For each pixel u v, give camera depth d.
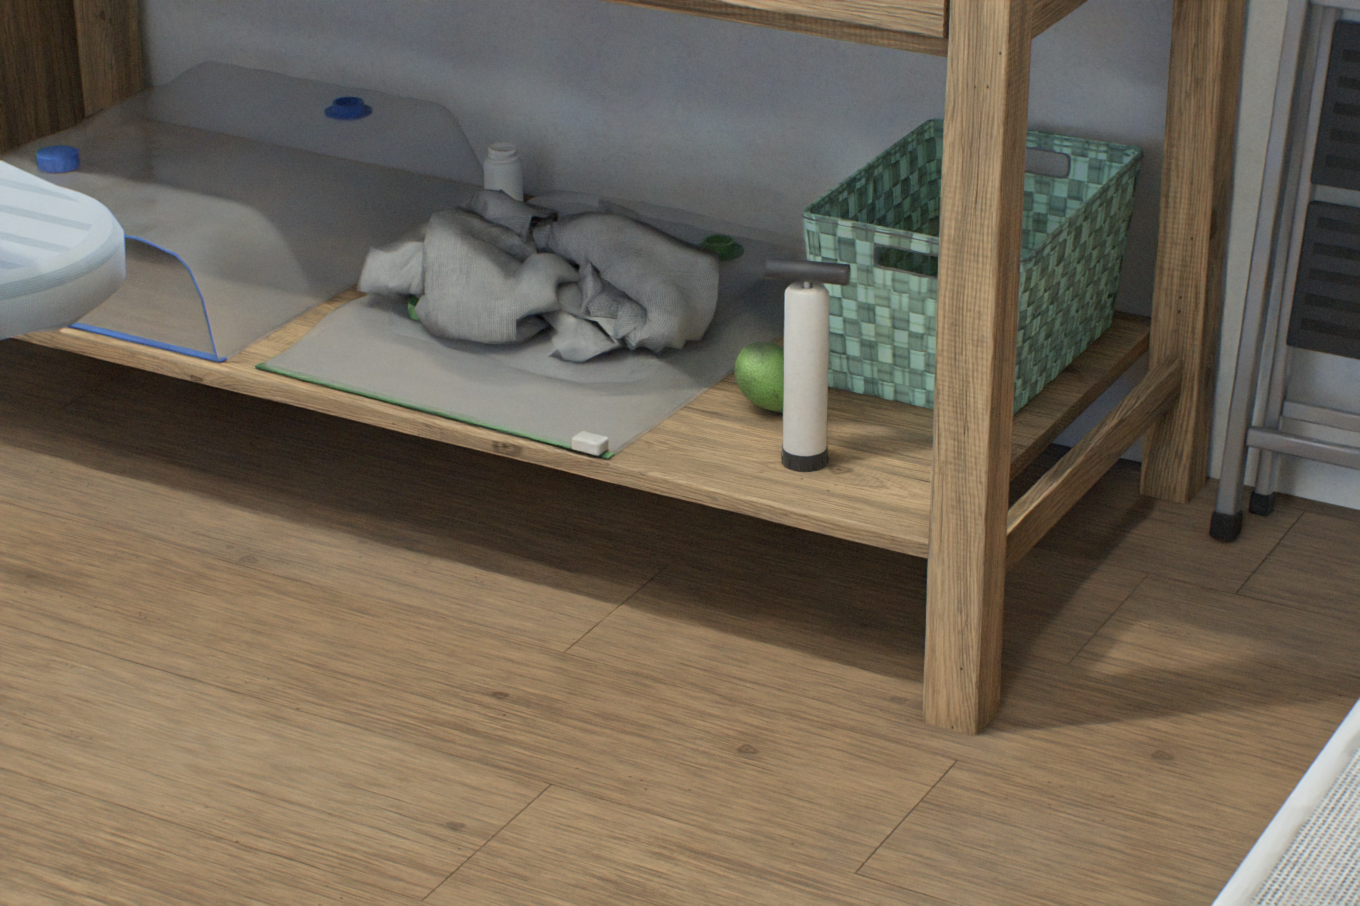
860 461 3.221
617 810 2.990
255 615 3.346
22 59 4.101
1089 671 3.228
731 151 3.787
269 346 3.495
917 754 3.081
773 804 2.998
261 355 3.472
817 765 3.063
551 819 2.976
